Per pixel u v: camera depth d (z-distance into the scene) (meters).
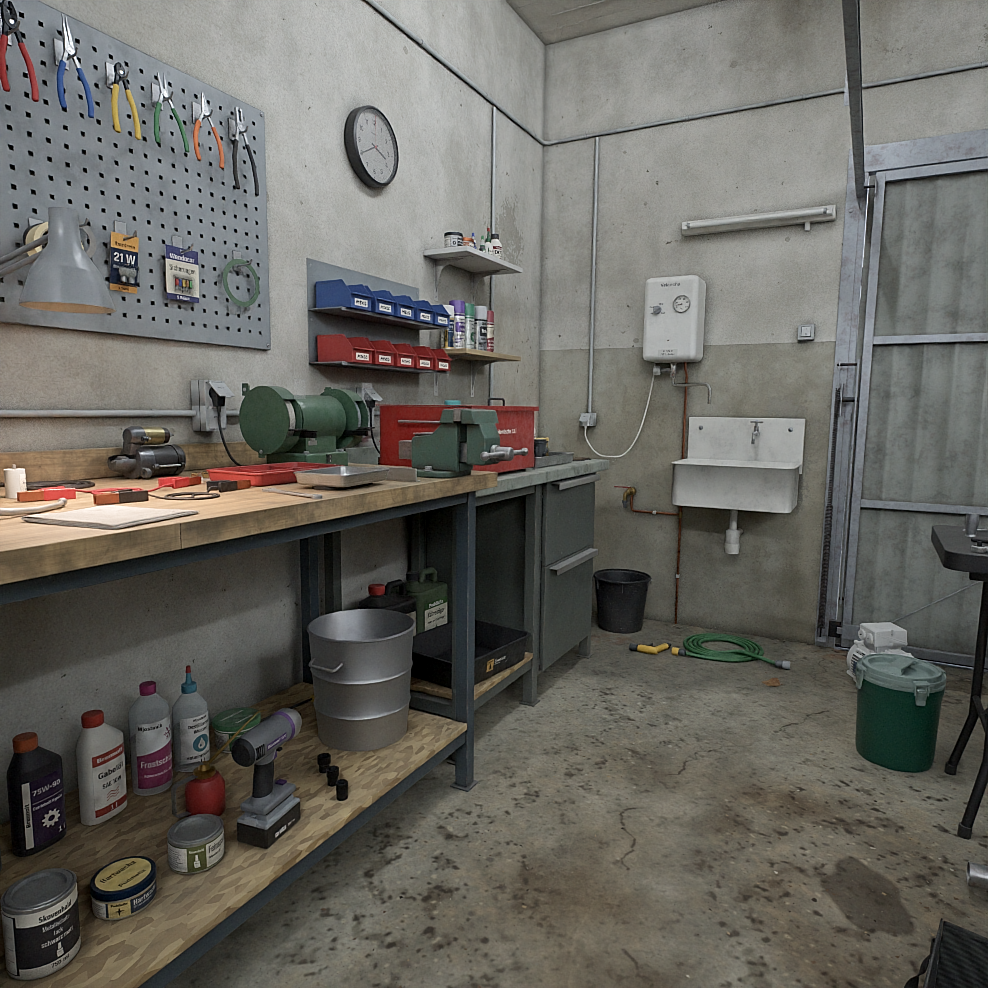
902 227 2.910
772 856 1.700
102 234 1.593
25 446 1.492
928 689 2.047
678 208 3.327
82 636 1.630
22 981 1.067
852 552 3.100
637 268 3.447
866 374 3.003
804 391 3.154
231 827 1.462
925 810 1.904
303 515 1.257
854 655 2.727
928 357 2.919
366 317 2.366
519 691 2.674
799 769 2.115
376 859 1.672
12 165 1.433
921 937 1.443
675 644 3.230
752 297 3.214
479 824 1.817
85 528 0.973
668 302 3.208
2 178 1.406
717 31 3.167
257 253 1.992
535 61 3.465
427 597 2.497
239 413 1.843
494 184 3.152
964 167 2.769
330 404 1.948
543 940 1.424
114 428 1.665
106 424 1.647
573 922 1.474
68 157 1.516
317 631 1.911
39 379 1.508
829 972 1.350
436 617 2.552
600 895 1.557
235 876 1.310
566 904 1.528
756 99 3.121
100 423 1.634
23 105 1.431
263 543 1.251
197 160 1.814
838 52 2.956
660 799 1.943
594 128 3.475
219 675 1.992
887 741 2.111
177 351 1.801
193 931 1.172
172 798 1.450
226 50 1.870
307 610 2.198
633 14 3.259
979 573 1.713
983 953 1.158
